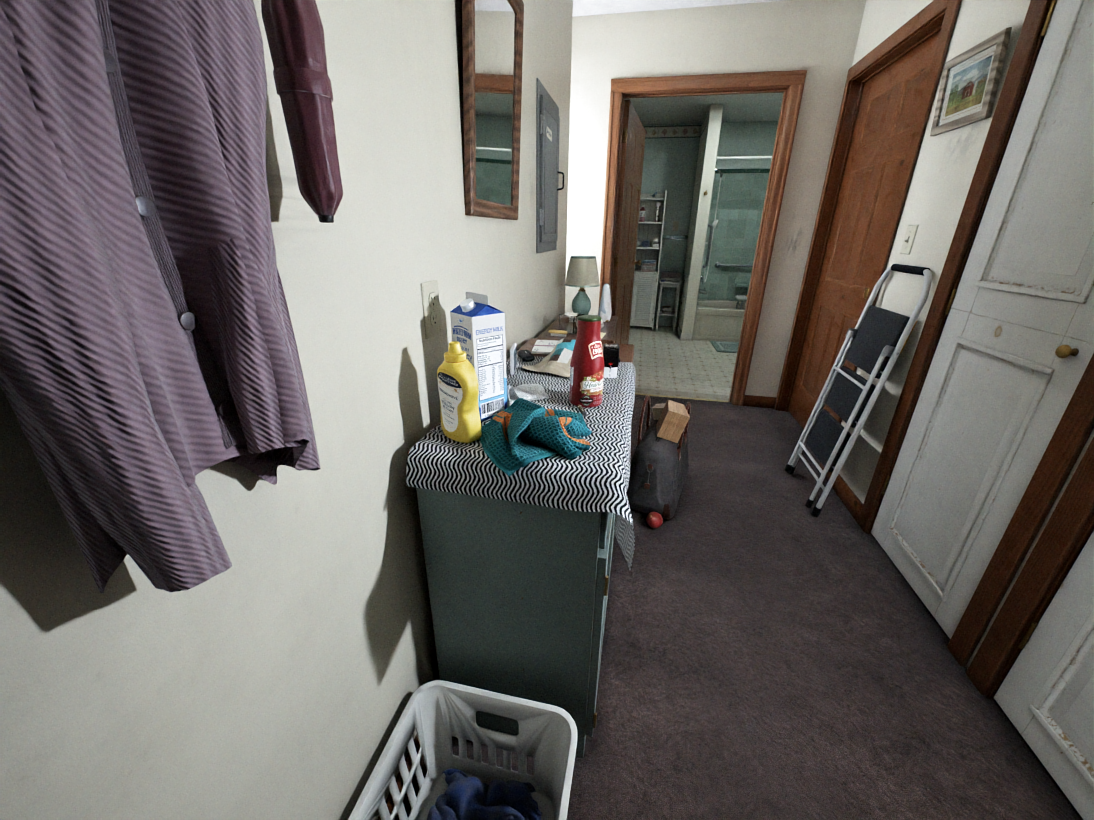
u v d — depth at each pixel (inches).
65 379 10.29
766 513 78.00
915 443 63.28
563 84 76.44
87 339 10.35
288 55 16.56
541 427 31.28
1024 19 49.93
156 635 16.18
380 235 27.77
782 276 112.91
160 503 12.25
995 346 50.56
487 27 38.89
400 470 32.92
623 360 54.45
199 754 18.33
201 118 12.78
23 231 9.22
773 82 98.40
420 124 31.26
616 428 35.06
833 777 39.86
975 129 56.42
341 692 27.97
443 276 37.11
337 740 27.98
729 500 81.68
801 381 115.19
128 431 11.37
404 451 33.26
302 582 23.61
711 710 45.49
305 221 21.55
